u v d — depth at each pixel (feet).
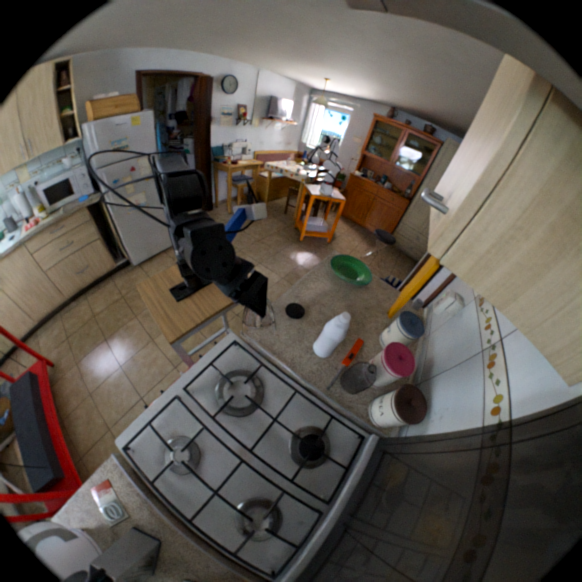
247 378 1.633
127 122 2.509
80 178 2.638
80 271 3.732
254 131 7.532
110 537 0.496
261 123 7.449
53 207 2.380
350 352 2.013
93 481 0.723
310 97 8.089
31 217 2.134
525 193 0.291
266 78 5.557
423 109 4.810
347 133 8.713
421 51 1.506
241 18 1.402
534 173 0.244
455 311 1.898
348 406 1.700
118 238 4.451
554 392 0.455
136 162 3.422
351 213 10.701
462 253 0.514
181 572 0.531
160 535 0.684
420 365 2.054
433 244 0.568
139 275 5.257
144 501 0.810
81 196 2.858
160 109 5.298
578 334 0.312
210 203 8.169
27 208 1.929
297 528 1.019
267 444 1.426
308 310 2.322
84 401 2.732
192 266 0.670
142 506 0.779
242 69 4.543
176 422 1.337
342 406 1.690
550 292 0.357
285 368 1.826
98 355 3.463
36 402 1.752
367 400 1.773
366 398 1.784
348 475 1.367
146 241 5.202
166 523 0.763
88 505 0.577
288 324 2.134
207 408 1.489
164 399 1.420
